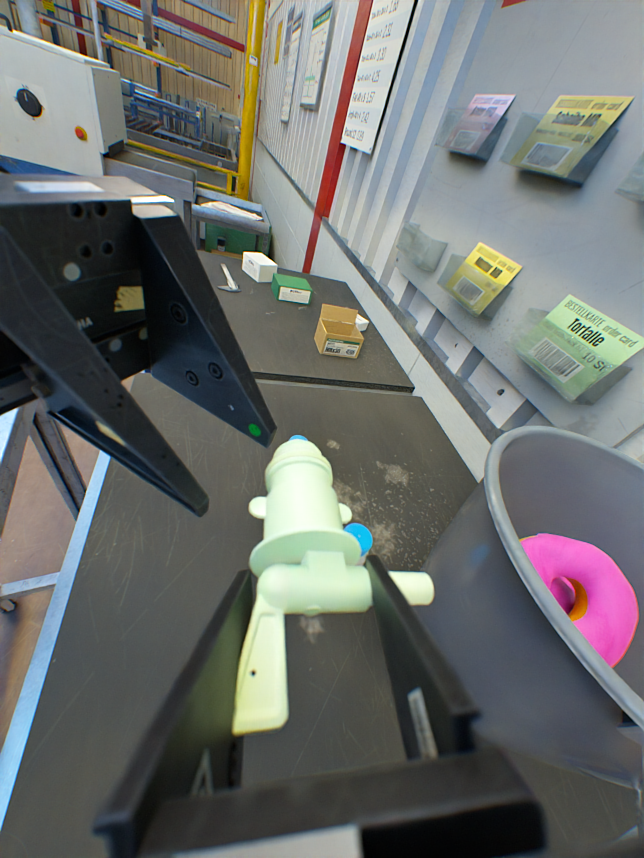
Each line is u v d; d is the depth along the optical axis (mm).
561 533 422
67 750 274
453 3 823
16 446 453
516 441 330
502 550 238
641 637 354
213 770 64
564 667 199
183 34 6621
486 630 255
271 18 3866
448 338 843
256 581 415
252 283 1099
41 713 284
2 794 267
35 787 255
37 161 1756
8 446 426
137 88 7450
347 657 382
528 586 202
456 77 795
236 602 94
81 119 1681
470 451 716
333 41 1681
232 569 417
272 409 663
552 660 206
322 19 1844
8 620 1000
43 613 1036
